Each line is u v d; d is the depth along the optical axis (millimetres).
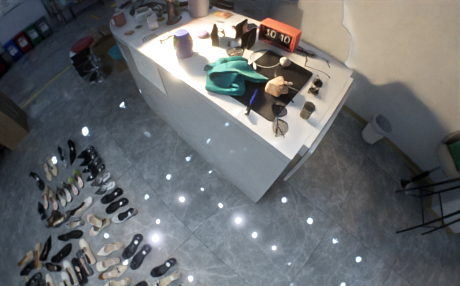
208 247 1206
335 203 1361
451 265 933
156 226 1261
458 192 945
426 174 1203
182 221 1291
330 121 670
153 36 918
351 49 1342
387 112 1448
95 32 2009
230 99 682
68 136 1623
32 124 1708
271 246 1214
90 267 1048
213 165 1392
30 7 2387
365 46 1224
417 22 771
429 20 692
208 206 1353
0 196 1199
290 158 570
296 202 1373
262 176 840
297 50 866
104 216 1264
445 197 1086
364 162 1542
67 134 1636
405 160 1554
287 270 1124
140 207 1324
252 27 955
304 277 1093
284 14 1746
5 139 1353
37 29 2845
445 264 957
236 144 799
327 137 1668
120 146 1579
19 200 1221
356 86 1552
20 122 1536
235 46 860
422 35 799
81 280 968
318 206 1353
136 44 886
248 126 625
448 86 834
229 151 923
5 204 1168
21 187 1293
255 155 738
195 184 1433
